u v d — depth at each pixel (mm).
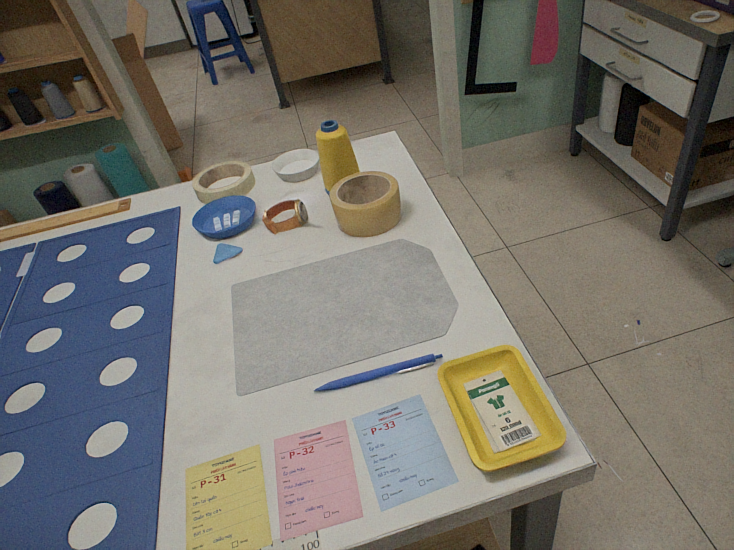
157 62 3994
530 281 1807
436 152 2511
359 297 655
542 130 2304
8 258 809
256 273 715
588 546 1176
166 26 3934
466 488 464
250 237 778
